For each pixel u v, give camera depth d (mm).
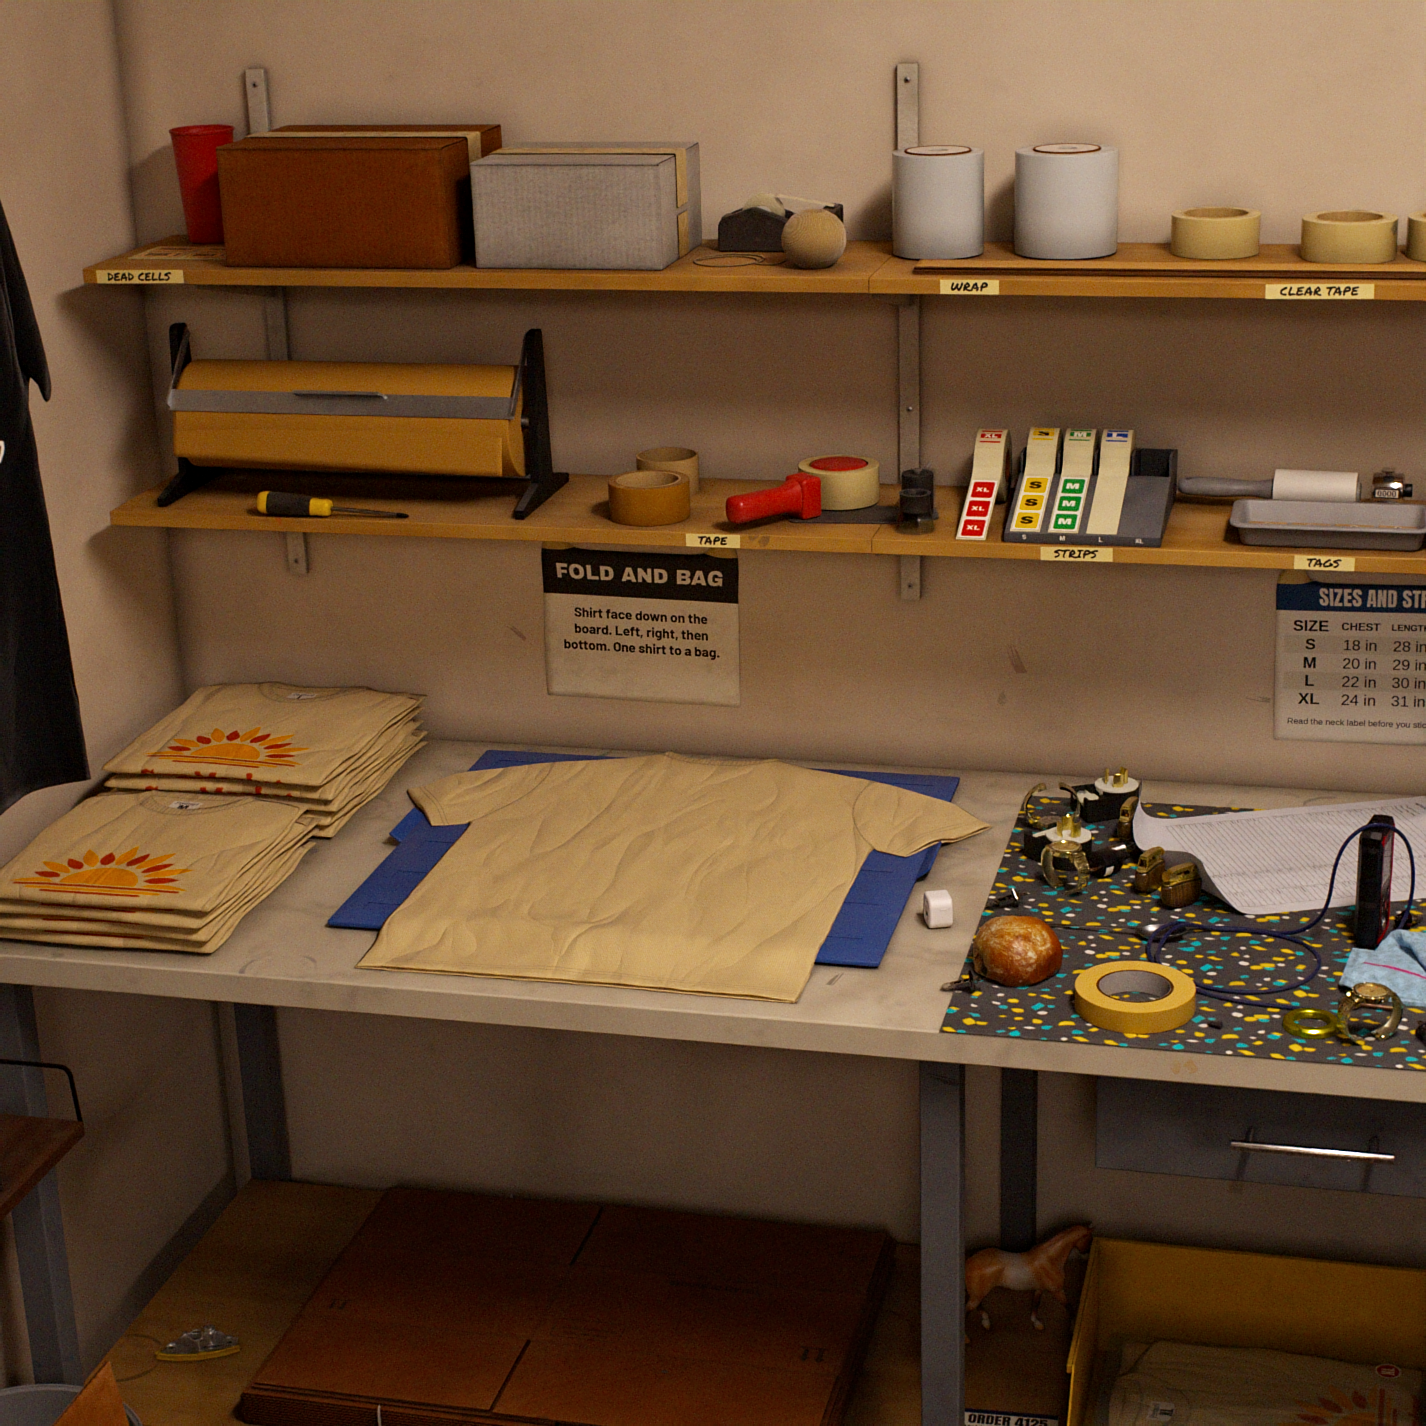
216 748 3440
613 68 3340
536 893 3142
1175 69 3172
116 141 3506
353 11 3399
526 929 3024
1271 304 3237
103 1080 3612
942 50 3232
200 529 3706
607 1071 3840
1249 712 3418
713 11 3285
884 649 3514
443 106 3412
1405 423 3245
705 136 3341
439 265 3208
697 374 3449
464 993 2920
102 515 3523
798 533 3203
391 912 3113
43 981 3055
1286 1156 2784
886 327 3366
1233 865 3188
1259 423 3290
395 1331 3435
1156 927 3007
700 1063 3797
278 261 3258
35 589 2777
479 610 3641
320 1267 3700
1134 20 3164
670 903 3100
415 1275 3564
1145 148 3211
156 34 3476
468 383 3322
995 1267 3424
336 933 3085
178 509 3410
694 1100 3820
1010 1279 3428
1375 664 3355
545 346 3488
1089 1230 3450
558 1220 3689
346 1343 3414
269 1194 3901
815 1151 3799
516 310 3481
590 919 3058
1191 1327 3391
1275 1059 2707
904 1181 3779
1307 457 3289
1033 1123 3597
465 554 3618
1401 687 3356
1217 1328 3382
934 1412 2999
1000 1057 2783
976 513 3191
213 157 3418
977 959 2918
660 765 3545
